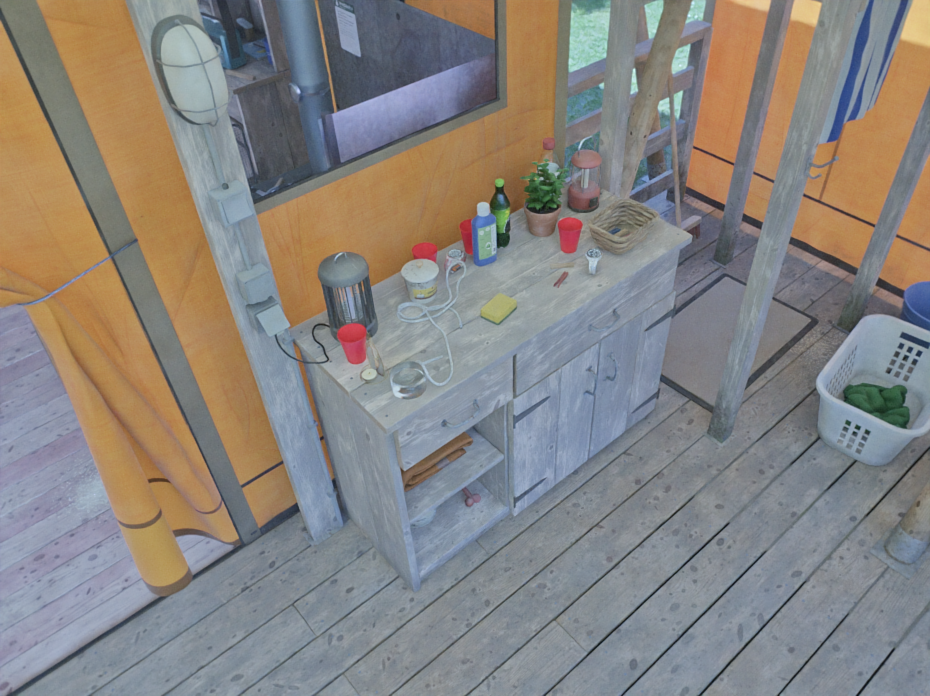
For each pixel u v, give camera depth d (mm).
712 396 3023
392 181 2207
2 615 2454
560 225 2287
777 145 3560
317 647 2337
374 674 2269
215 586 2503
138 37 1444
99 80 1547
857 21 2054
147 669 2306
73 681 2287
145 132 1663
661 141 3694
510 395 2150
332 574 2522
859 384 2994
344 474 2428
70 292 1791
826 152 3383
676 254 2374
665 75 2742
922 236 3224
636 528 2605
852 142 3266
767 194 3730
